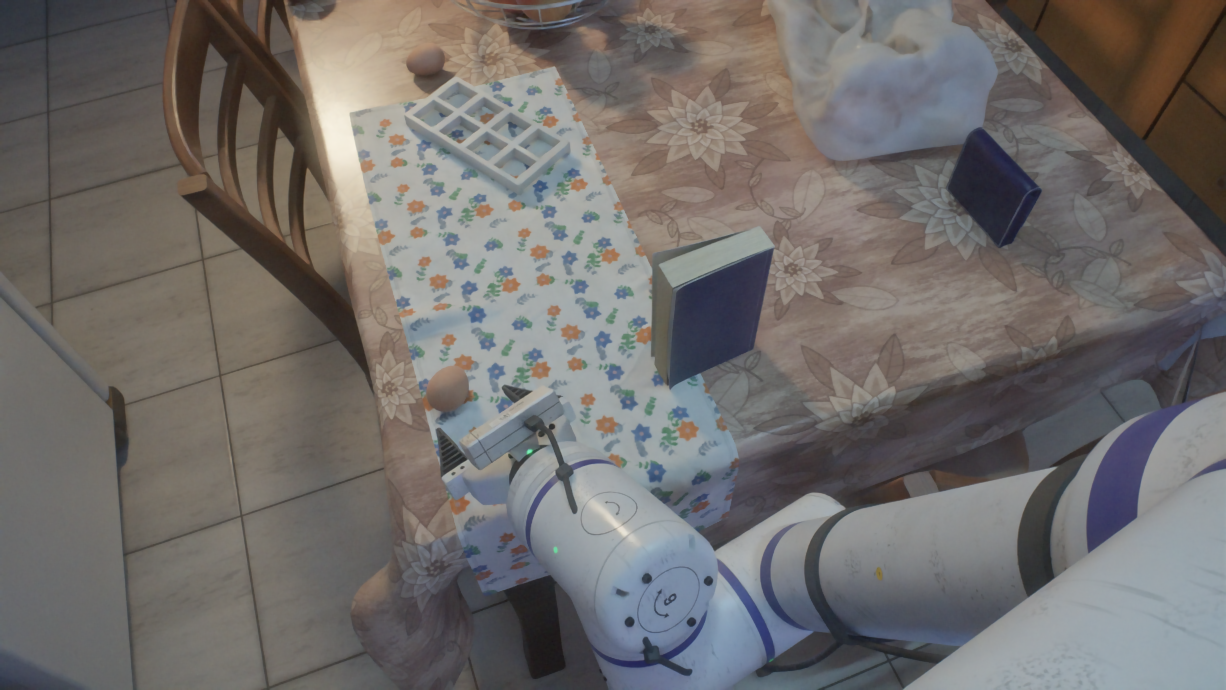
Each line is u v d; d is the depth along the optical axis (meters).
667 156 1.163
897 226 1.090
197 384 1.896
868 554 0.524
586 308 1.029
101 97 2.413
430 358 0.995
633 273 1.056
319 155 1.190
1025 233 1.080
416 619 0.942
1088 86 2.199
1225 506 0.200
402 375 0.984
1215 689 0.159
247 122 2.345
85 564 1.436
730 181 1.137
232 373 1.910
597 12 1.333
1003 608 0.398
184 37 1.170
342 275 2.053
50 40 2.556
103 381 1.755
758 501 1.063
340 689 1.544
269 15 1.655
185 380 1.902
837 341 0.998
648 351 0.995
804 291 1.038
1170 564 0.189
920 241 1.076
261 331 1.970
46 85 2.446
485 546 0.894
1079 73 2.213
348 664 1.568
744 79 1.244
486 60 1.277
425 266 1.068
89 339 1.967
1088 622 0.184
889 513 0.528
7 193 2.220
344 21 1.334
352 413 1.850
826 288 1.040
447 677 1.047
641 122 1.200
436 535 0.880
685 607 0.641
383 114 1.217
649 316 1.021
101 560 1.497
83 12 2.626
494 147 1.177
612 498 0.659
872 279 1.046
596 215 1.108
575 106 1.220
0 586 1.179
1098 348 1.032
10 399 1.366
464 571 1.658
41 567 1.298
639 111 1.212
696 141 1.178
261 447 1.810
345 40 1.309
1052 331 1.000
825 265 1.058
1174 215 1.092
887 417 0.981
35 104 2.404
